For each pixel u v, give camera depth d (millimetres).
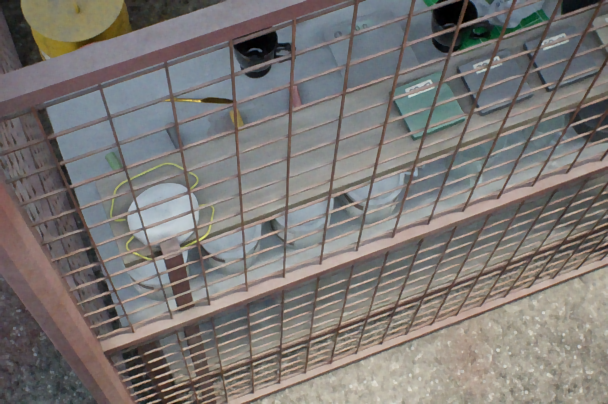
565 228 3017
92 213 2338
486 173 2378
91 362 1839
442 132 1927
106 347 2062
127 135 2403
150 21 3487
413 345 3122
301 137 1922
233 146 1914
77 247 3034
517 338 3132
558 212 3033
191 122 2415
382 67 2447
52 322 1572
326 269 2120
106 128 2408
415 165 1811
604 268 3208
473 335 3134
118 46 1144
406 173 2366
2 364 3093
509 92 1940
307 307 2931
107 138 2400
